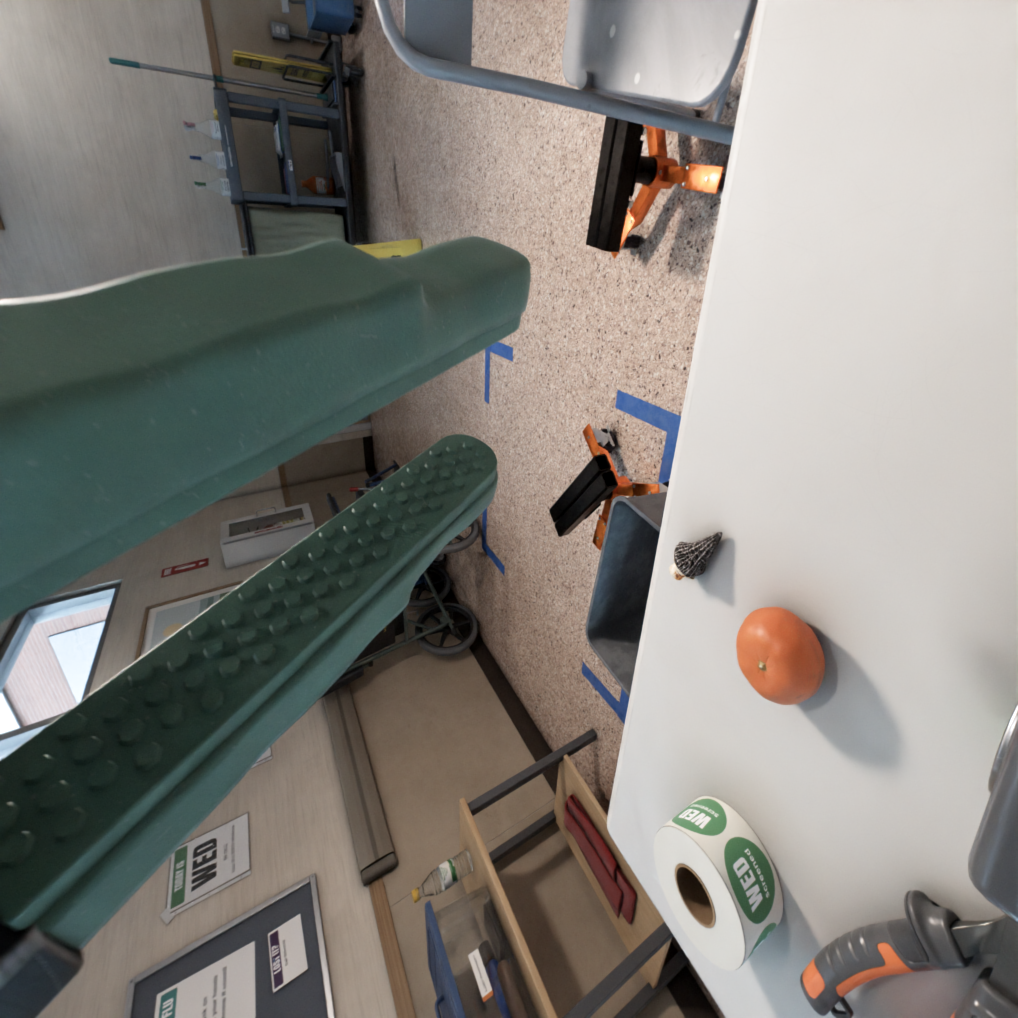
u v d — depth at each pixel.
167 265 3.428
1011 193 0.192
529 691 2.328
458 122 2.059
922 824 0.257
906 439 0.237
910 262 0.224
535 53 1.521
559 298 1.612
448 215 2.299
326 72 3.065
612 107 0.747
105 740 0.058
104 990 1.472
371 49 2.916
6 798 0.053
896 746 0.263
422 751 2.189
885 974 0.267
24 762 0.055
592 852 1.613
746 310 0.301
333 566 0.082
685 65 0.600
